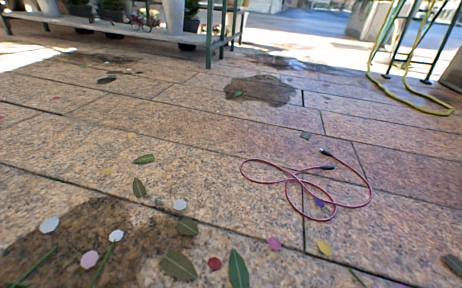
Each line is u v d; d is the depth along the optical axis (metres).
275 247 0.362
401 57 1.734
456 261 0.371
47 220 0.368
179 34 1.284
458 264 0.366
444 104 1.023
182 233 0.368
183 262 0.328
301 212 0.427
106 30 1.269
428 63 1.343
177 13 1.209
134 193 0.432
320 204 0.451
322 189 0.488
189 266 0.324
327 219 0.419
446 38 1.286
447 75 1.336
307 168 0.546
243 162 0.544
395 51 1.360
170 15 1.210
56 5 1.428
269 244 0.365
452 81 1.289
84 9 1.659
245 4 1.922
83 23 1.337
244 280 0.315
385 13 2.803
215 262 0.333
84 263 0.316
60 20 1.346
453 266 0.362
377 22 2.869
